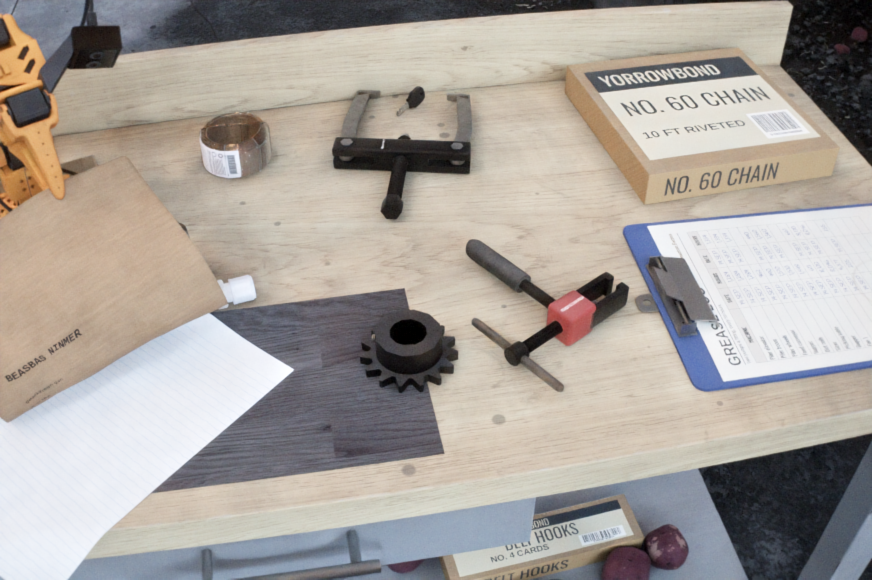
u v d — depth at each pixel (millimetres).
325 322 850
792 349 816
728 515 1736
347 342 831
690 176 969
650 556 1442
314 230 949
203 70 1073
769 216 960
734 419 762
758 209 975
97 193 779
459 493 728
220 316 856
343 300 871
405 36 1093
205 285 787
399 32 1088
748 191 999
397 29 1087
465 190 999
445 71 1135
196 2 3416
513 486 735
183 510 698
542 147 1060
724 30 1164
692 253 915
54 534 677
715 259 908
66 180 770
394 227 952
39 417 763
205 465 729
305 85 1113
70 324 737
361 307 864
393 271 902
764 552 1671
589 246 929
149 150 1063
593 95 1070
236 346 826
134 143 1074
